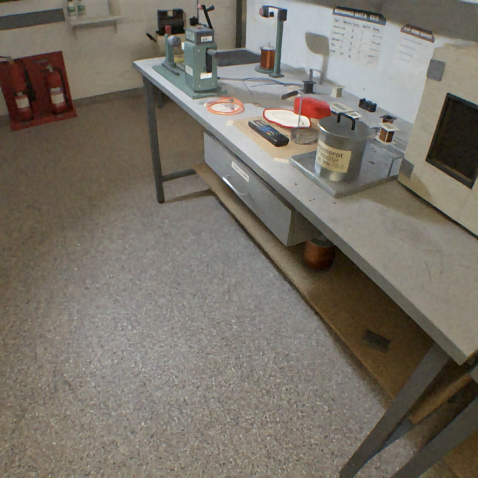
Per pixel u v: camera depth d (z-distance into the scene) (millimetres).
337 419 1344
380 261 713
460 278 677
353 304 1528
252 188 1131
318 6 1479
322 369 1514
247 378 1483
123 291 1831
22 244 2087
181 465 1213
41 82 3438
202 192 2514
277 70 1607
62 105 3496
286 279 1911
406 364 1303
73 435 1275
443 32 1040
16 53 3192
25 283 1852
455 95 693
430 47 1097
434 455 725
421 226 801
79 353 1550
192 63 1340
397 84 1269
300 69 1734
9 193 2506
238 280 1902
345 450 1252
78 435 1277
